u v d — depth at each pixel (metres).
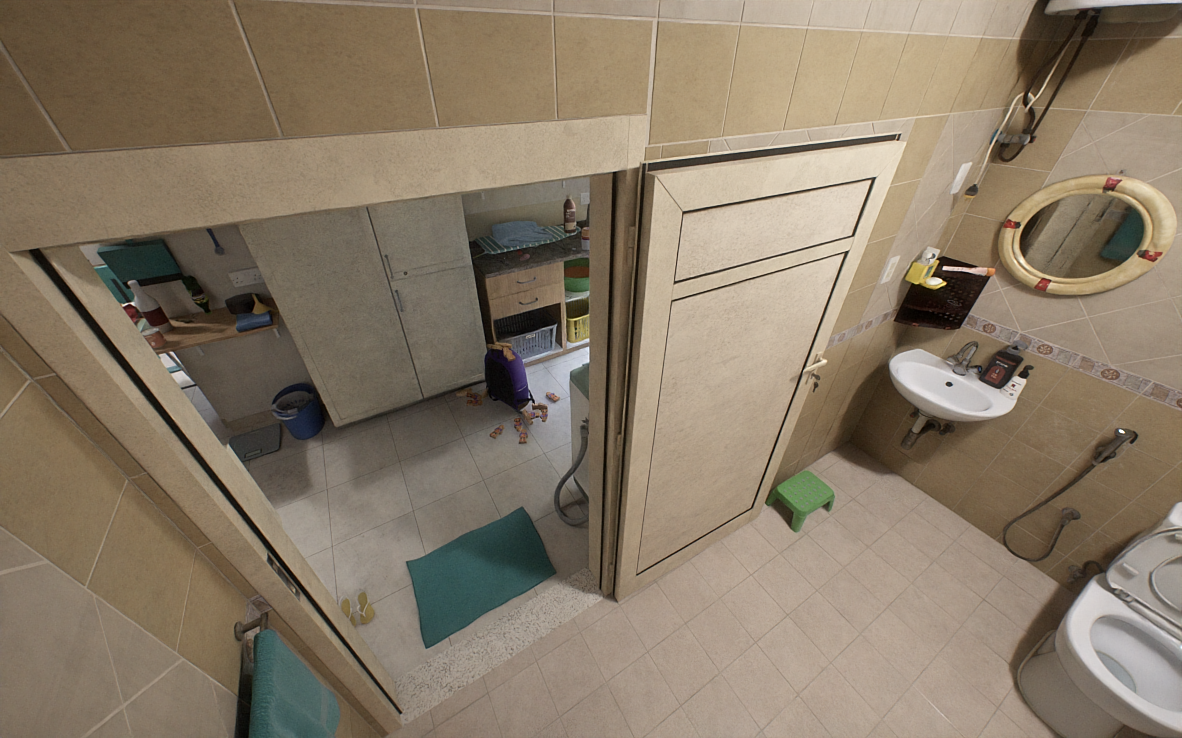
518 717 1.570
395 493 2.386
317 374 2.475
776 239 1.153
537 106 0.721
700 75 0.853
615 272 1.029
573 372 1.951
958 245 1.925
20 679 0.430
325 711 0.963
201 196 0.559
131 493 0.677
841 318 1.758
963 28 1.217
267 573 0.910
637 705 1.599
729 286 1.157
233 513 0.825
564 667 1.699
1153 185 1.422
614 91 0.778
